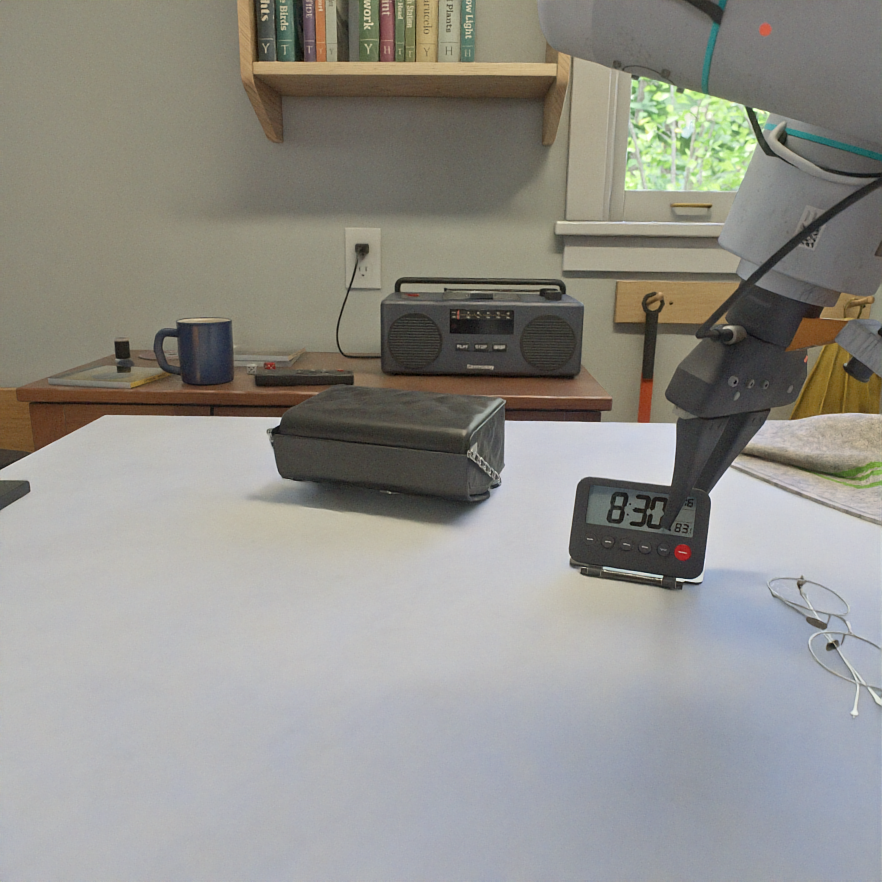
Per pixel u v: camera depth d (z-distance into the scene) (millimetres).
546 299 1280
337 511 688
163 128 1455
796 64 338
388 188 1473
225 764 359
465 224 1487
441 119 1438
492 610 510
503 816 329
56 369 1583
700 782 351
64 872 296
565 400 1146
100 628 481
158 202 1491
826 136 413
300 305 1536
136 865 301
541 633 481
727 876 299
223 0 1395
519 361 1271
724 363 467
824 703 411
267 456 853
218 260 1517
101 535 627
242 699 410
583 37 383
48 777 348
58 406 1177
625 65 390
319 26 1226
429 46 1236
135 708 400
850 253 429
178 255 1516
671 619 501
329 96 1429
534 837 318
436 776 353
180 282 1530
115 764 358
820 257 431
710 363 471
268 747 372
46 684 420
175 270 1524
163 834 317
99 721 389
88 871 297
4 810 328
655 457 866
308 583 546
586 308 1522
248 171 1472
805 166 416
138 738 377
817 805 337
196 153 1465
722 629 488
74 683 422
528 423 1015
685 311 1500
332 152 1459
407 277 1412
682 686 426
